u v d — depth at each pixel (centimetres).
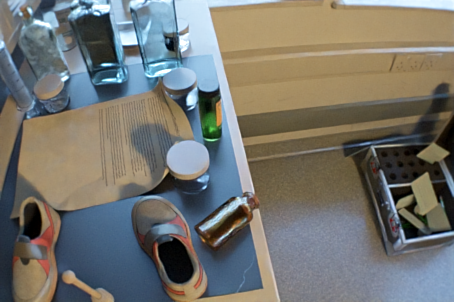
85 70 62.9
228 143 49.4
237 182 45.1
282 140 147.7
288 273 120.3
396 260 120.4
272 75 108.9
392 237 118.6
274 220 134.9
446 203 124.8
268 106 128.7
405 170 128.7
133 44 64.8
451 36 109.9
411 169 128.9
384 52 106.6
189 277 36.1
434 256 119.6
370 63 110.1
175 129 51.3
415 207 129.7
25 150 49.5
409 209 132.1
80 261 38.0
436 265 117.0
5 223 41.1
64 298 34.9
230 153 48.2
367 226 131.0
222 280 36.6
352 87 126.7
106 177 45.9
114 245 39.5
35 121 53.2
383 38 108.2
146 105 55.0
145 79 59.5
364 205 137.4
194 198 43.6
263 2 92.2
